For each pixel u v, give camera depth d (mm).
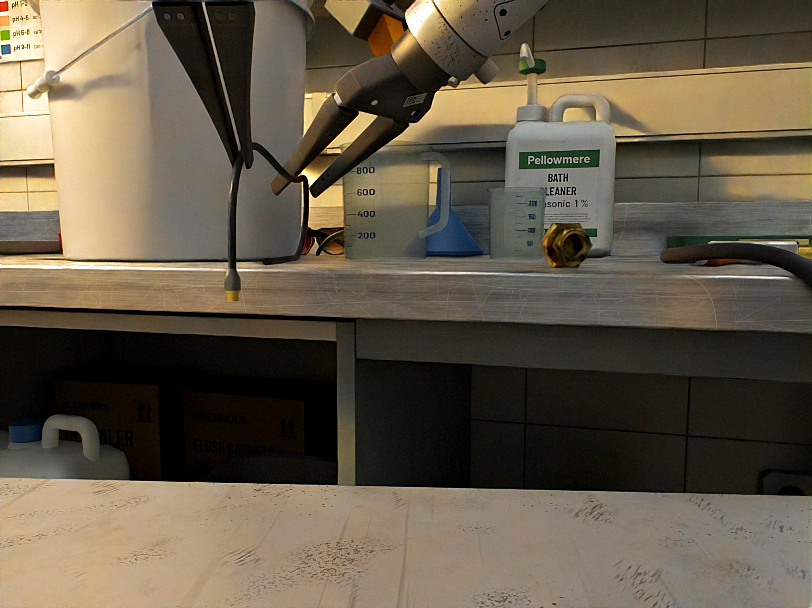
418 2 522
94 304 540
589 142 861
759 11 933
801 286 399
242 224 664
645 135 958
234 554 278
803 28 920
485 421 1098
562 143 871
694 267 538
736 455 997
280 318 547
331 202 1135
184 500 336
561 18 1005
